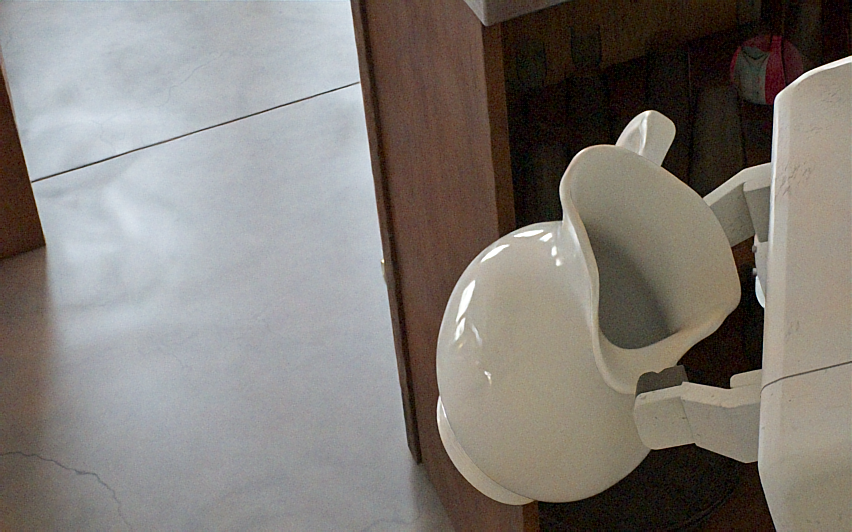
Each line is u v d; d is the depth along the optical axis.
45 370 2.688
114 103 3.430
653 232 0.562
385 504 2.318
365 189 3.017
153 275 2.877
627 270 0.584
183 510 2.364
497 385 0.536
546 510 2.065
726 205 0.568
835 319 0.475
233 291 2.804
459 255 1.833
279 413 2.516
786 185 0.539
